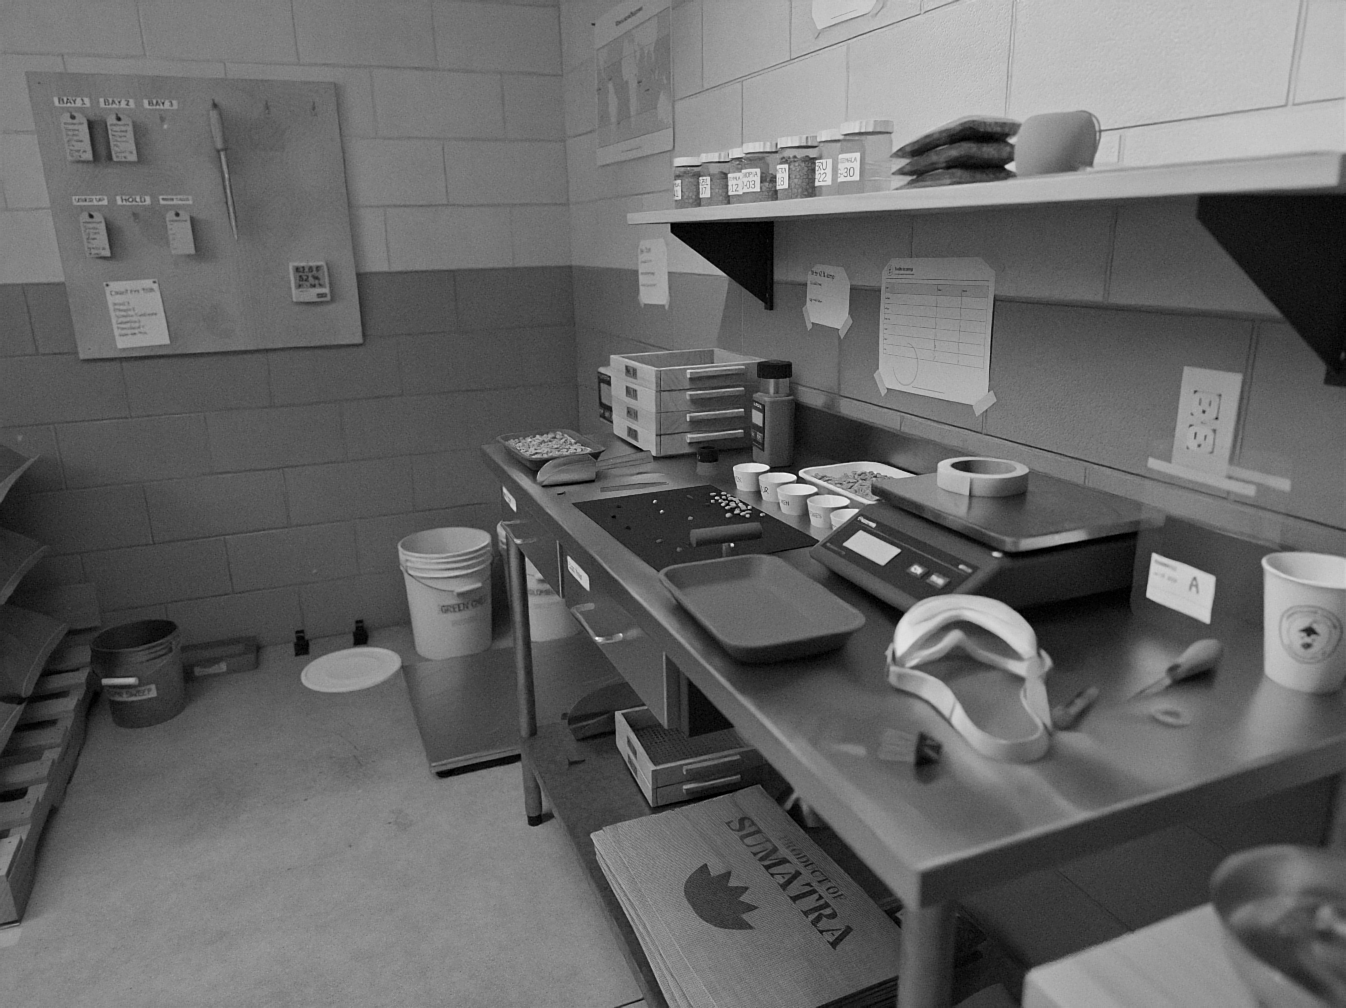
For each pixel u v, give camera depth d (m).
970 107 1.347
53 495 2.841
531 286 3.224
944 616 0.906
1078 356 1.219
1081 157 1.013
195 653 3.045
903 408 1.584
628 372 1.890
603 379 2.655
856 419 1.687
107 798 2.334
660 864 1.553
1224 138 0.998
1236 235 0.813
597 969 1.755
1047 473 1.296
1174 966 0.547
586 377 3.263
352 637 3.252
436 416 3.213
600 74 2.750
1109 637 0.985
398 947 1.820
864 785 0.732
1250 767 0.749
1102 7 1.120
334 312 2.990
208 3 2.680
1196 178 0.747
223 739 2.600
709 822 1.660
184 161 2.737
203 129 2.734
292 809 2.272
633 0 2.451
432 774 2.407
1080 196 0.856
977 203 0.981
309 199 2.883
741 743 1.977
